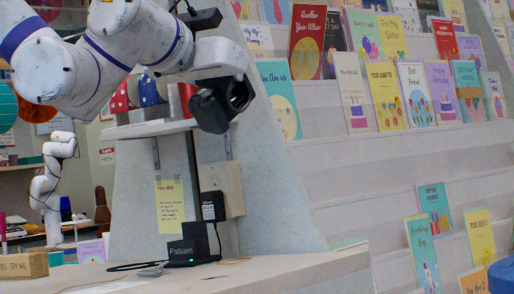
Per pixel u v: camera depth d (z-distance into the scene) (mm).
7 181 6209
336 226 1982
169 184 2094
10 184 6225
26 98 1384
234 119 1938
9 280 2055
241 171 1957
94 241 3809
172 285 1569
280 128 1902
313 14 2138
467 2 2922
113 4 1504
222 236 2005
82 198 8850
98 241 3810
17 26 1411
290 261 1713
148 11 1519
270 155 1904
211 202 1915
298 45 2117
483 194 2503
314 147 2034
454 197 2382
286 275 1546
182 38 1588
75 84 1398
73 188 8781
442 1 2810
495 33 2887
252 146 1933
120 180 2198
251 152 1936
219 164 1935
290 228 1885
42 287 1809
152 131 1930
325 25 2184
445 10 2812
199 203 2068
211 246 2027
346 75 2235
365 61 2313
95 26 1511
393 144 2276
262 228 1932
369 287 1725
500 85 2829
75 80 1393
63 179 8703
